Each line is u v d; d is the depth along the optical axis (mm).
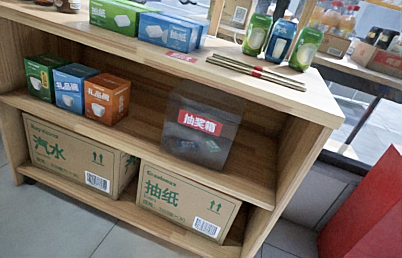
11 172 929
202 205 783
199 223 828
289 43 676
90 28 553
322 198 1049
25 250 769
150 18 535
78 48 1014
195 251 815
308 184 1038
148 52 499
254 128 968
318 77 693
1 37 701
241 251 832
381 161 836
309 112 455
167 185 796
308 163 526
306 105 451
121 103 760
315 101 480
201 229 839
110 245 852
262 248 991
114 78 758
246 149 829
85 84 704
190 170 667
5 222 829
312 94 519
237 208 737
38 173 921
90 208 959
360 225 822
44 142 861
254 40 689
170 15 623
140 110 885
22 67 800
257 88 465
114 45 515
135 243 881
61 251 794
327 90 584
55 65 741
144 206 889
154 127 809
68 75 706
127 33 572
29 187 972
